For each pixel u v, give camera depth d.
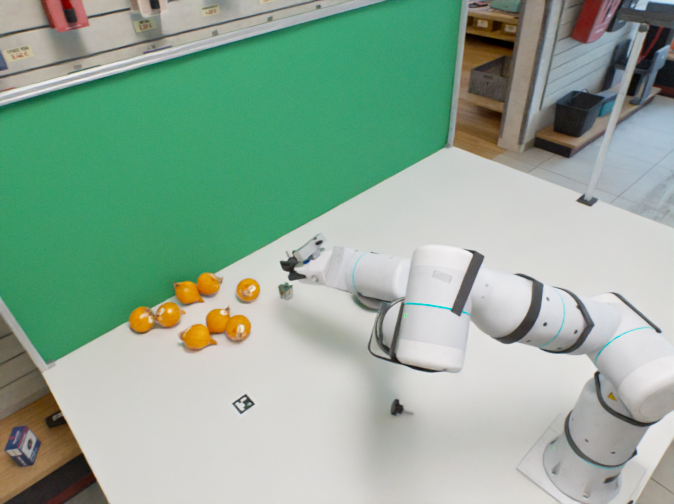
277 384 1.282
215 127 1.403
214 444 1.155
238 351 1.377
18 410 1.811
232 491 1.064
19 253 1.184
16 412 1.804
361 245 1.734
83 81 1.094
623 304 0.857
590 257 1.618
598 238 1.695
